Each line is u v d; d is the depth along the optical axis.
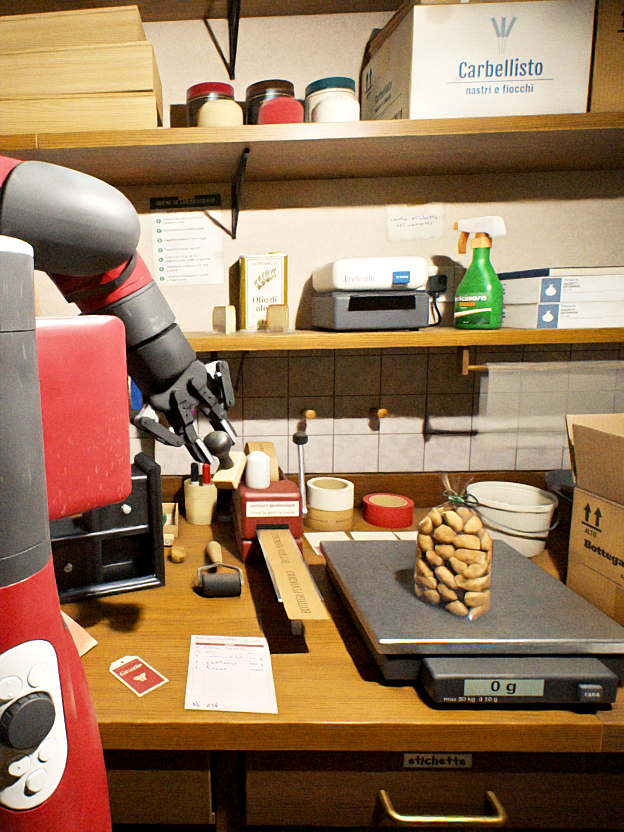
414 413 1.248
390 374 1.237
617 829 0.667
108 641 0.788
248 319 1.165
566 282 0.963
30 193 0.384
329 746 0.629
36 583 0.330
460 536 0.694
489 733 0.620
